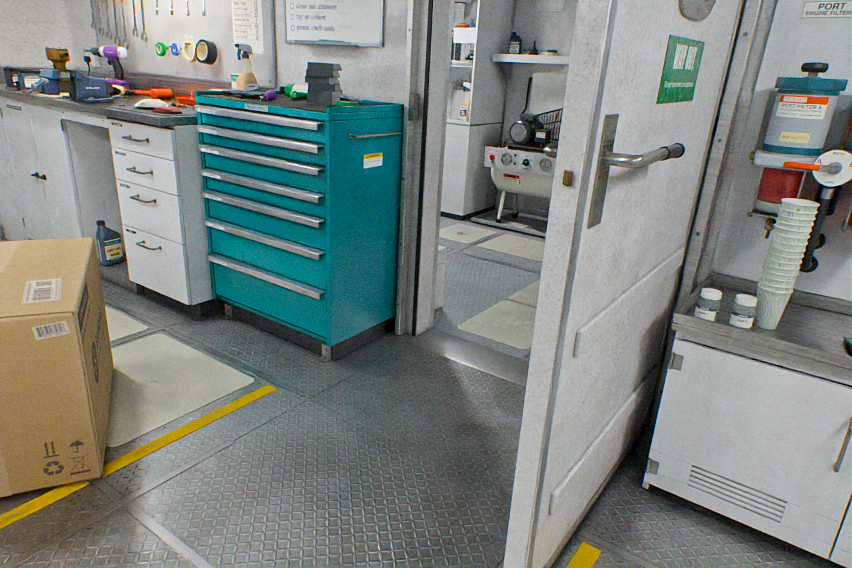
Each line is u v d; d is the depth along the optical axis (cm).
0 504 161.6
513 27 459.1
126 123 260.2
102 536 152.5
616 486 180.4
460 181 465.3
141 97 320.1
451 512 166.1
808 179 168.0
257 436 194.3
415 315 266.7
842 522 150.9
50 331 153.1
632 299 145.1
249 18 277.5
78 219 310.4
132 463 179.1
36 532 153.0
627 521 166.8
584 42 94.6
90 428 165.8
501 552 153.6
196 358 240.8
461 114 452.8
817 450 148.4
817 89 148.1
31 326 150.9
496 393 227.3
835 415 144.1
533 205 487.7
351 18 245.1
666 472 173.0
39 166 319.3
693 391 162.2
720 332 153.0
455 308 304.2
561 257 106.4
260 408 209.6
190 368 233.1
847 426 143.3
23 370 153.8
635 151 121.1
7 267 179.9
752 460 158.0
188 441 190.2
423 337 269.4
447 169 469.5
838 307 171.6
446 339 268.7
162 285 278.7
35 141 314.0
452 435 200.2
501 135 491.0
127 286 304.7
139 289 301.3
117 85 329.8
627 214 127.8
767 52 166.0
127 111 250.6
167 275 273.8
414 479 178.3
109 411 203.4
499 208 462.9
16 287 166.0
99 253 312.7
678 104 138.2
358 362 244.8
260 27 274.9
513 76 469.1
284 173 227.3
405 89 233.7
